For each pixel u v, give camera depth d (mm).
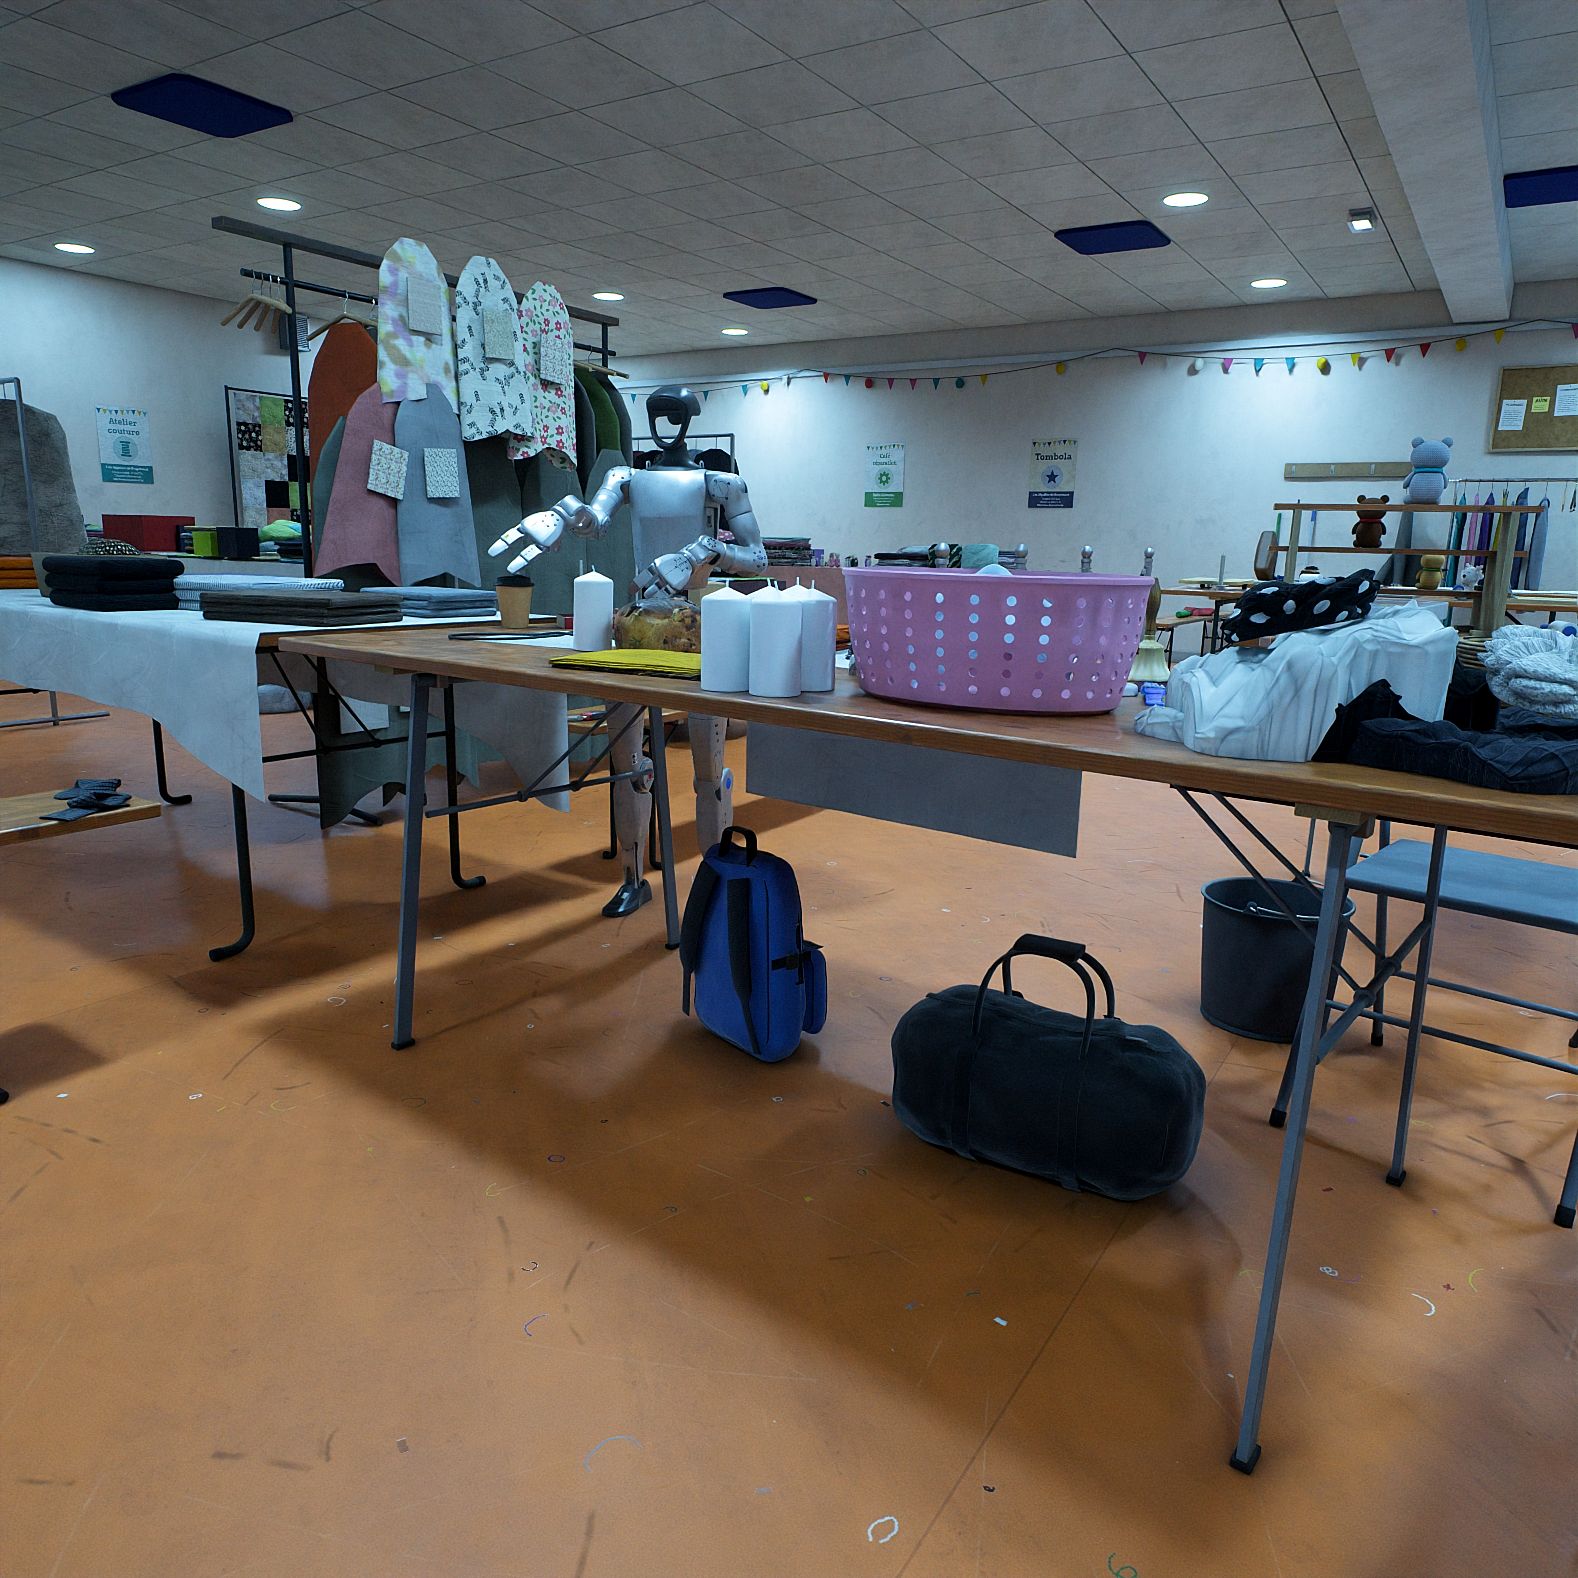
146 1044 2189
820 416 11473
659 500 2778
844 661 2002
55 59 4905
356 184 6581
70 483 5598
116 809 2043
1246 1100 2070
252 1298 1475
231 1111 1946
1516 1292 1547
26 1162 1776
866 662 1529
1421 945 1688
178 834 3682
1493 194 5535
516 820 3964
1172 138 5533
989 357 10419
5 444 5321
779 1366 1376
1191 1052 2262
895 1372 1371
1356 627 1143
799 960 2125
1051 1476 1223
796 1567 1108
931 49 4600
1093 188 6333
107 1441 1240
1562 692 1055
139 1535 1126
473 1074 2099
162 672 2483
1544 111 5089
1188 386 9584
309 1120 1922
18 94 5318
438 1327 1430
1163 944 2876
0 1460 1211
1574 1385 1376
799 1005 2147
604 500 2784
